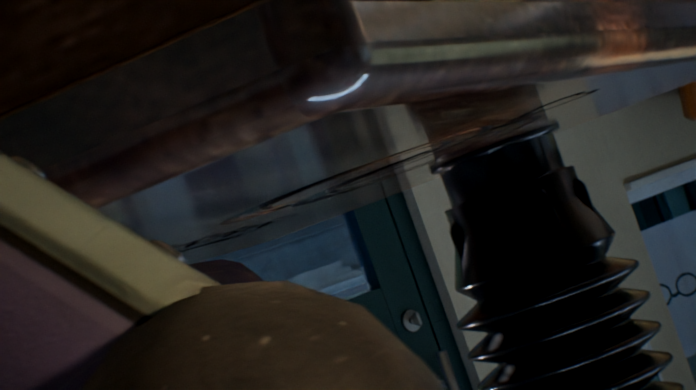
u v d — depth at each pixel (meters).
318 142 0.220
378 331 0.084
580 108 0.385
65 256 0.085
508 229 0.405
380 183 0.400
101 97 0.193
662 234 4.410
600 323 0.400
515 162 0.408
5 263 0.085
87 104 0.194
